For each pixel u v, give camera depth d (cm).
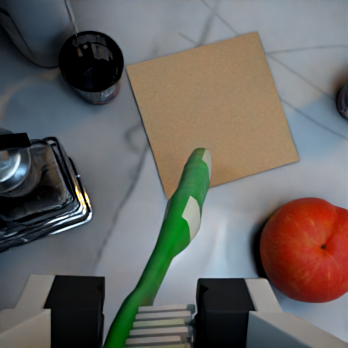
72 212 41.0
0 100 48.4
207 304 10.7
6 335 9.2
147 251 48.1
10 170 31.1
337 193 50.1
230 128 49.7
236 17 51.0
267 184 49.7
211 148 49.3
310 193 49.9
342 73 51.3
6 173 31.0
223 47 50.4
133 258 48.0
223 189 49.3
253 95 50.2
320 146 50.4
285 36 51.2
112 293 47.5
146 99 49.3
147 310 11.1
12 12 38.6
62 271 47.4
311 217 42.3
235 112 49.9
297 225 42.3
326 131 50.6
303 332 9.8
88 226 47.9
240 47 50.5
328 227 42.3
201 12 50.8
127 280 47.7
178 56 50.0
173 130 49.2
